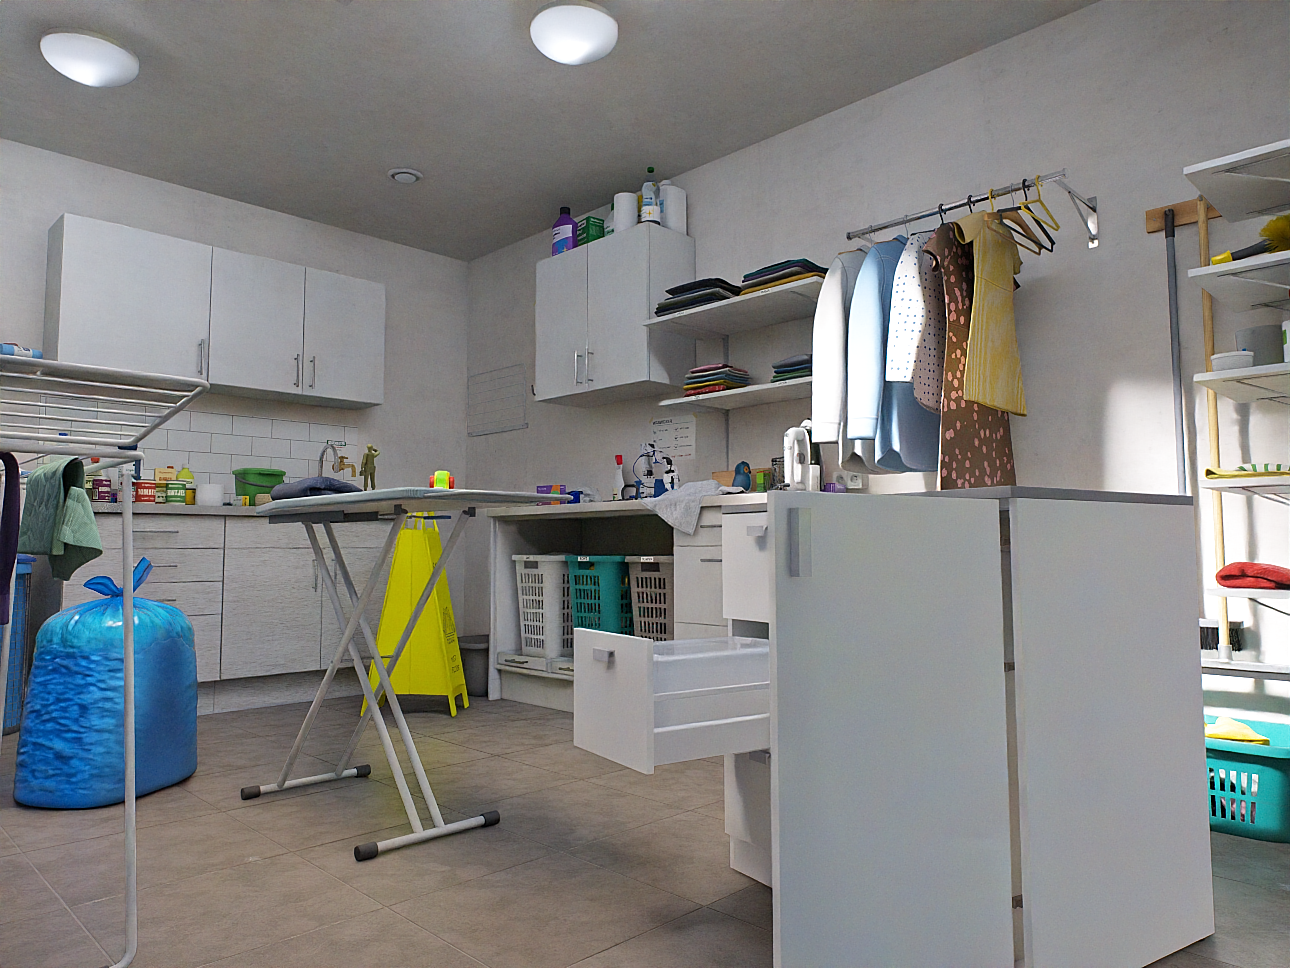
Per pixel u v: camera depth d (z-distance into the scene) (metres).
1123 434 2.789
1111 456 2.811
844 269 2.909
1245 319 2.571
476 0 2.893
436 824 2.190
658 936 1.632
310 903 1.788
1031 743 1.371
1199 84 2.686
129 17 2.980
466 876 1.933
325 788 2.644
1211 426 2.529
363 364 4.678
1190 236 2.683
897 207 3.402
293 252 4.749
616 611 3.757
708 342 4.064
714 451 4.004
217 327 4.161
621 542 4.378
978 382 2.633
